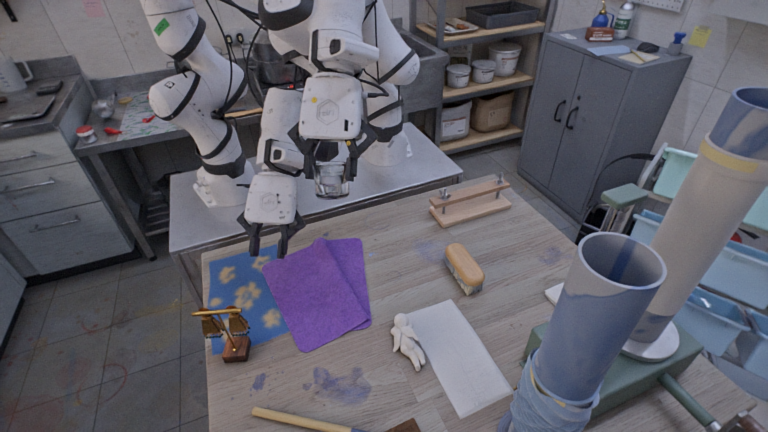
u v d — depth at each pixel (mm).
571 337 419
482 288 893
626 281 421
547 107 2246
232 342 759
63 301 1938
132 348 1721
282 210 799
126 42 2021
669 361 661
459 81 2513
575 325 407
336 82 633
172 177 1334
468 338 800
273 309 875
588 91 1957
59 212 1802
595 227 1970
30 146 1610
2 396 1569
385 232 1063
